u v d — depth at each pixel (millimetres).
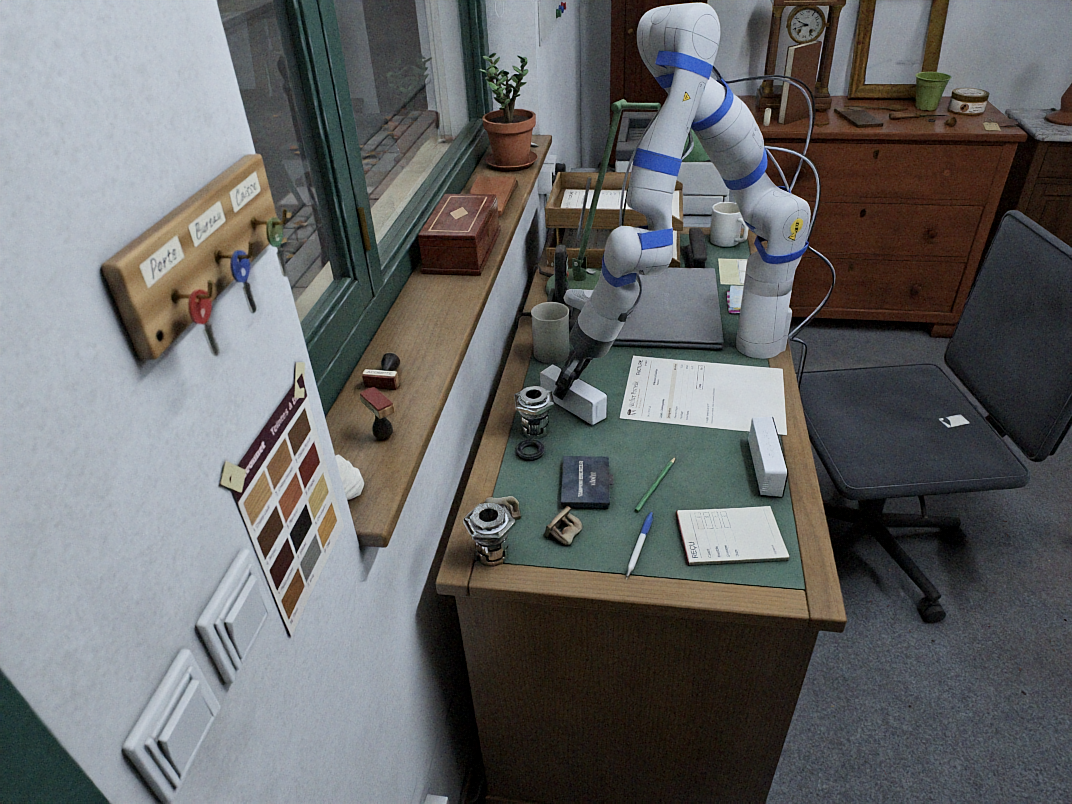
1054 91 2757
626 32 2651
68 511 438
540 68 2023
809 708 1719
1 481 390
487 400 1592
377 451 1014
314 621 790
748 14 2774
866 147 2531
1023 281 1663
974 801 1531
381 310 1289
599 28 2886
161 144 502
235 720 640
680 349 1566
